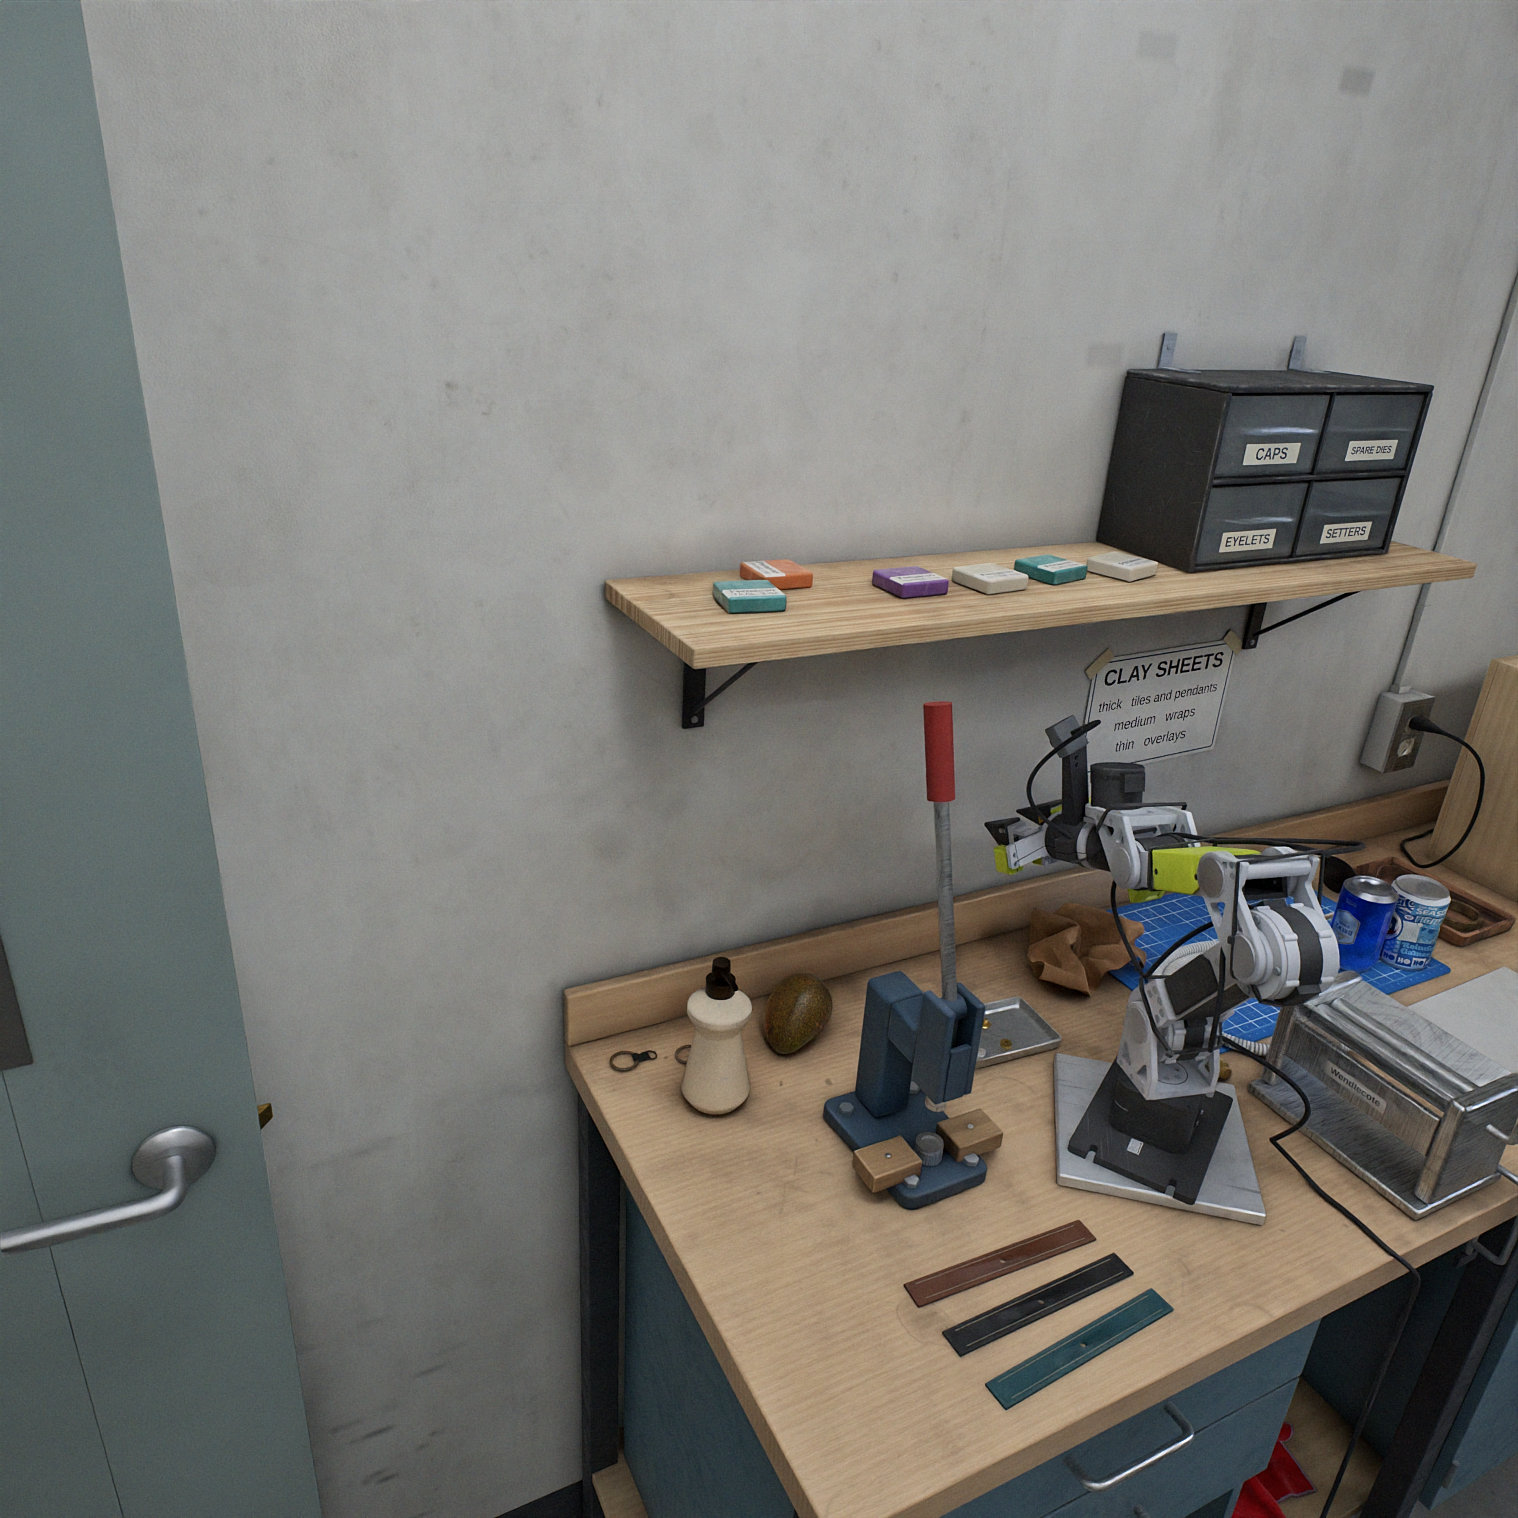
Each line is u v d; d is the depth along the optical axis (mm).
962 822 1473
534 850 1199
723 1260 1036
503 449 1022
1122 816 1165
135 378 749
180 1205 1004
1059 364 1261
